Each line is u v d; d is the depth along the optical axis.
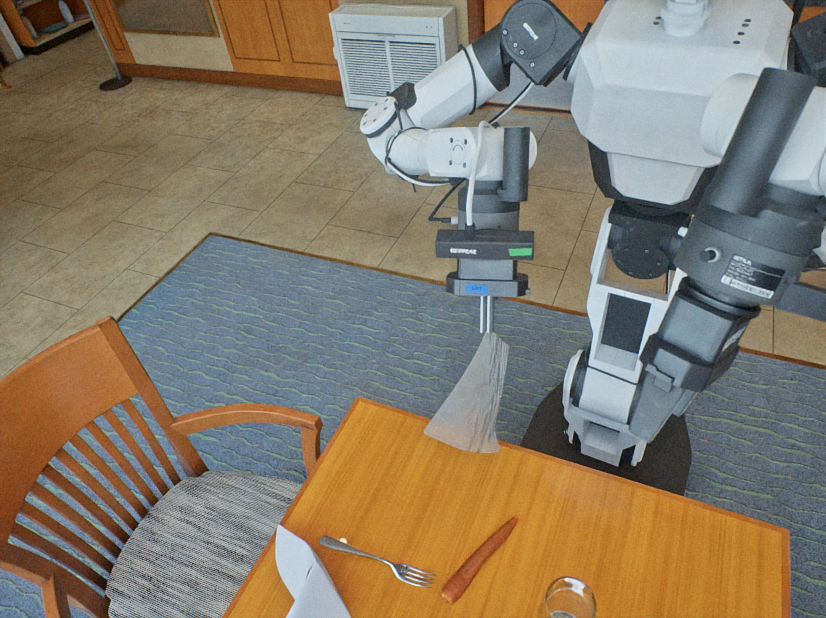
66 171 3.664
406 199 3.023
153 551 1.255
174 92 4.419
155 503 1.378
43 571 1.066
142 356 2.393
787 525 1.633
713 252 0.425
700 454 1.817
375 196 3.075
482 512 0.968
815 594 1.500
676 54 0.765
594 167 0.985
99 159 3.736
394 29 3.364
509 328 2.292
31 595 1.718
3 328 2.617
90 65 5.077
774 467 1.760
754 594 0.835
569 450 1.686
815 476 1.726
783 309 0.440
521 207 2.867
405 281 2.559
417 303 2.449
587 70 0.827
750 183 0.400
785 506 1.672
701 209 0.457
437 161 0.818
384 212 2.959
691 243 0.460
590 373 1.231
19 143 4.048
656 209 1.003
